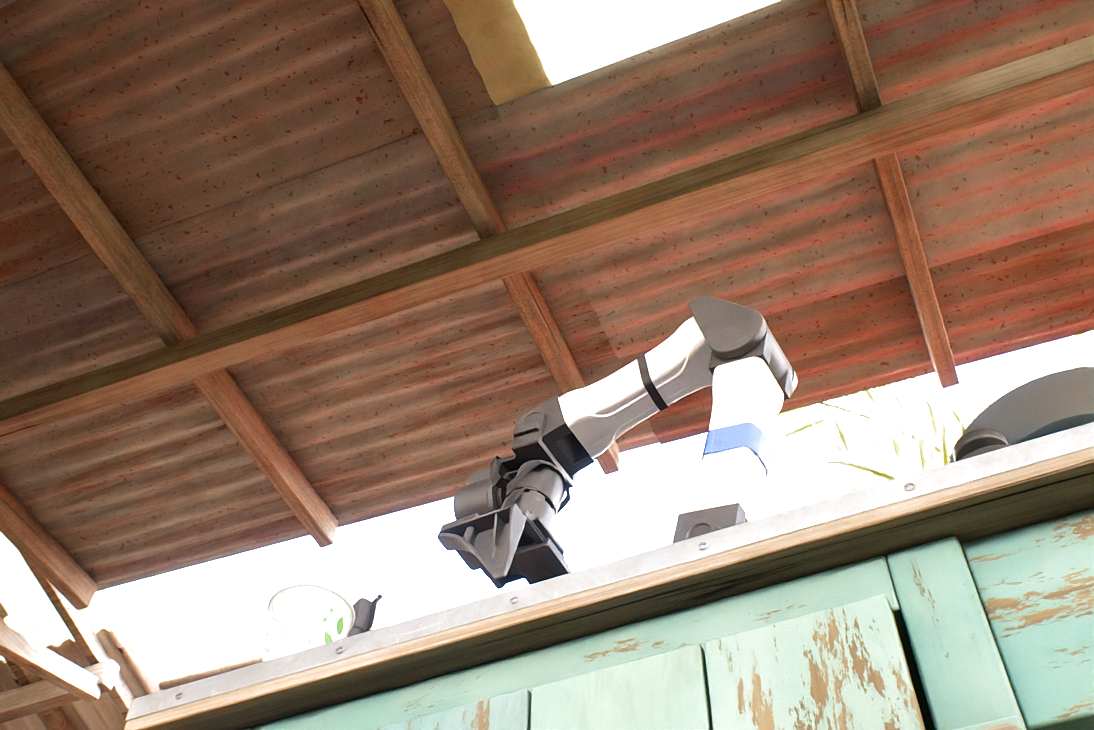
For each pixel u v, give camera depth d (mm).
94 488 3513
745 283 2867
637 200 2563
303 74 2639
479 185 2695
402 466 3363
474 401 3194
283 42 2596
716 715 743
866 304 2882
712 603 843
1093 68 2254
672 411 3150
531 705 811
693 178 2535
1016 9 2407
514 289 2809
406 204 2825
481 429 3243
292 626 1018
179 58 2629
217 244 2934
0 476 3504
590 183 2732
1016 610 750
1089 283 2805
